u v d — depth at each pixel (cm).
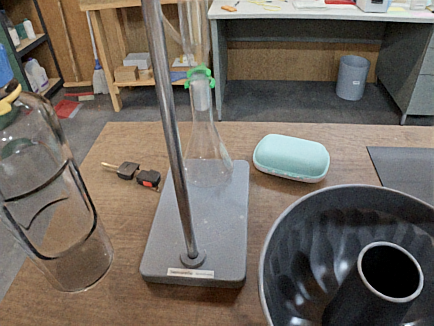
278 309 30.2
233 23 238.6
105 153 56.2
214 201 43.0
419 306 30.3
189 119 229.1
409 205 30.4
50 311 33.6
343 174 48.3
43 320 32.8
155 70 21.3
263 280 26.8
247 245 39.6
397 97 209.7
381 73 237.2
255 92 254.9
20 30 244.9
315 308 32.3
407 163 48.8
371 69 253.0
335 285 34.1
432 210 28.6
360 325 24.3
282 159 47.0
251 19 235.1
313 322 31.1
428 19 156.4
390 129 56.9
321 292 33.6
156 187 48.0
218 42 189.2
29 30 241.1
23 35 248.8
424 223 29.8
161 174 50.9
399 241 32.4
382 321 22.8
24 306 34.1
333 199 32.7
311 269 34.8
